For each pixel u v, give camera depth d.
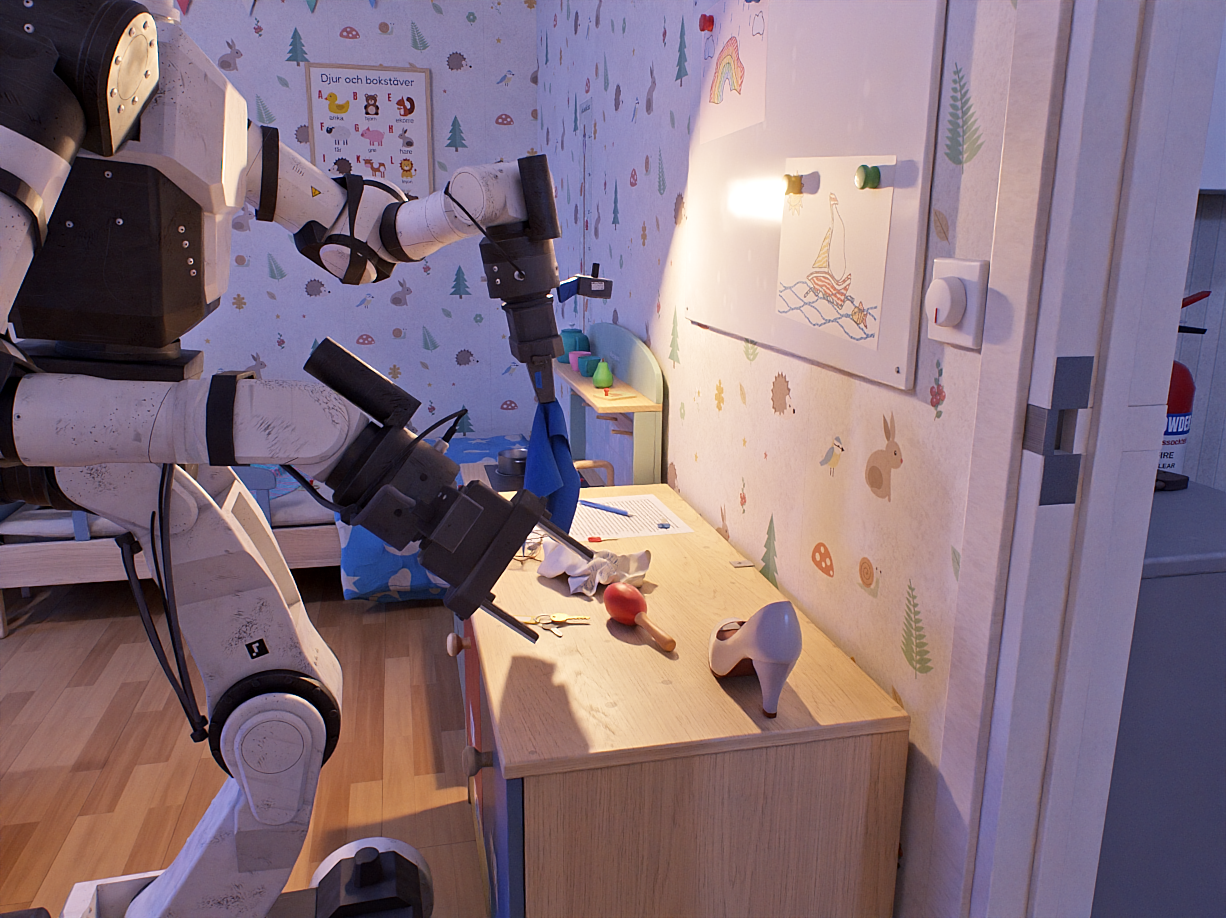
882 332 1.038
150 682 2.429
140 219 0.869
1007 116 0.813
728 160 1.486
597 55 2.424
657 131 1.914
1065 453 0.813
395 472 0.749
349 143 3.305
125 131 0.780
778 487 1.375
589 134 2.558
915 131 0.956
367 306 3.456
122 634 2.707
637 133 2.068
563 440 1.184
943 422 0.950
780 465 1.365
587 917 0.971
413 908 1.374
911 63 0.958
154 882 1.183
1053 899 0.911
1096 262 0.774
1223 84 1.605
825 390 1.210
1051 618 0.847
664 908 0.991
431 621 2.821
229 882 1.110
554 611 1.264
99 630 2.731
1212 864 1.060
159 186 0.865
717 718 0.994
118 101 0.744
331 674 1.128
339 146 3.299
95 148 0.764
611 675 1.086
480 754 1.070
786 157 1.269
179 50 0.841
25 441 0.693
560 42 2.925
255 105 3.219
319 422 0.722
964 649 0.910
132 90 0.763
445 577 0.777
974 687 0.897
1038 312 0.801
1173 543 0.984
